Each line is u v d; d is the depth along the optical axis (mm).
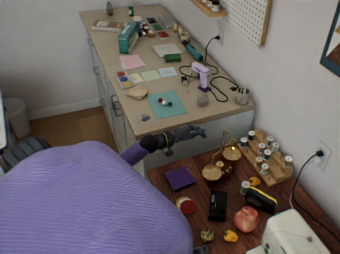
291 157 1493
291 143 1467
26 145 811
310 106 1293
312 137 1327
